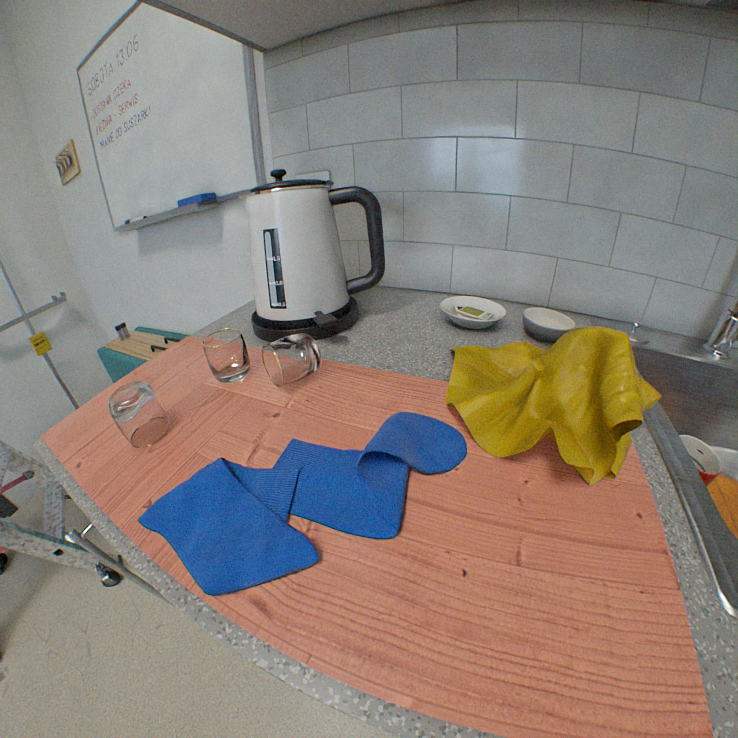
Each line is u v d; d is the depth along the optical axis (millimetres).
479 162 421
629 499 172
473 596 138
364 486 199
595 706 78
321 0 272
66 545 656
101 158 688
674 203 317
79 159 745
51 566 787
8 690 395
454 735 83
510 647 112
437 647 117
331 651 118
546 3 234
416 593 143
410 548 168
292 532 170
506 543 163
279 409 288
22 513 963
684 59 200
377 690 101
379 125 440
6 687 399
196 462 229
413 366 351
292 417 278
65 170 789
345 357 376
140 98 526
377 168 488
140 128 581
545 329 370
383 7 297
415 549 167
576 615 118
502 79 328
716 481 307
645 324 439
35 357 1059
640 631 100
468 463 222
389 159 471
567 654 102
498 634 118
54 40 473
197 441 251
